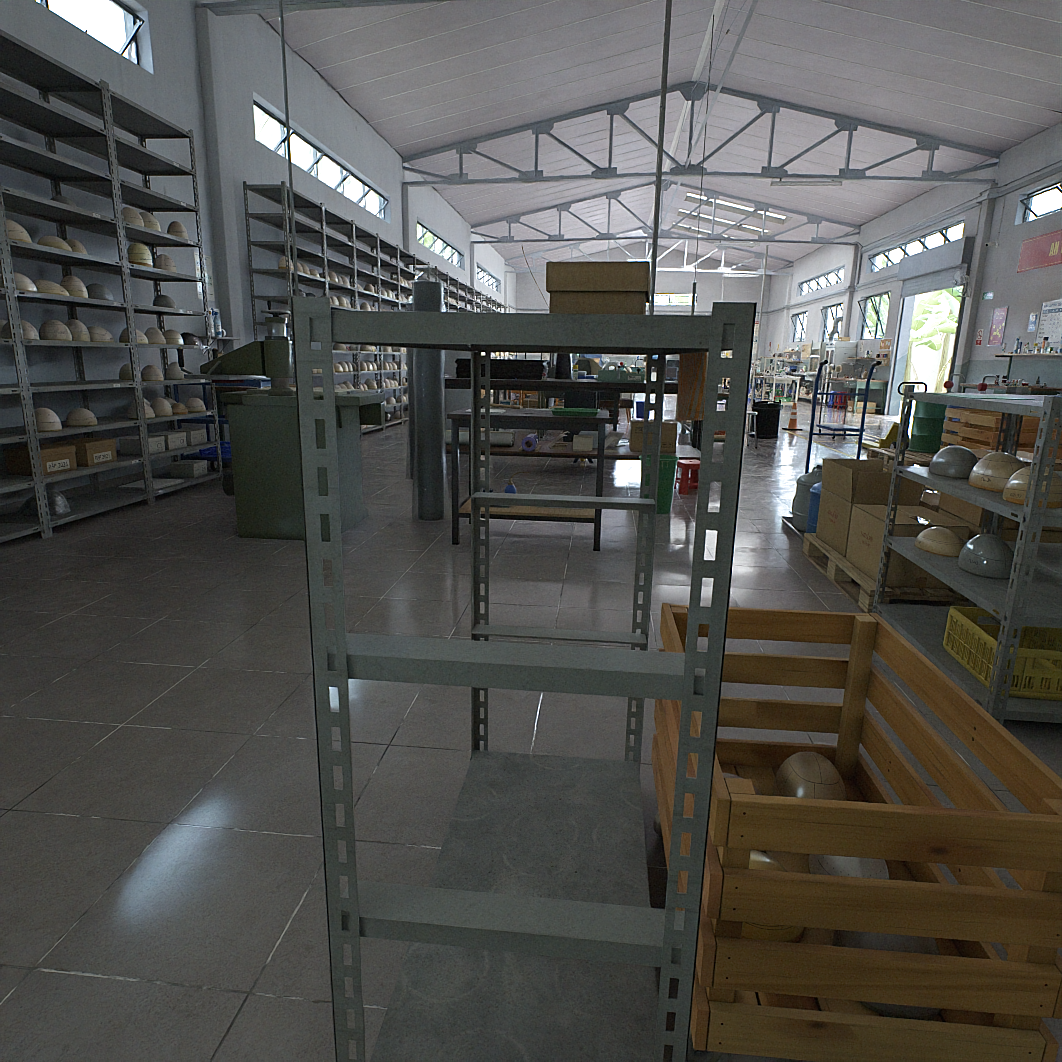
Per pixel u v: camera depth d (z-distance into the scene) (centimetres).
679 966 83.3
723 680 170.6
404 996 117.6
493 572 378.9
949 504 345.9
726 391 921.8
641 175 1272.6
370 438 976.6
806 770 153.6
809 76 1103.6
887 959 97.5
